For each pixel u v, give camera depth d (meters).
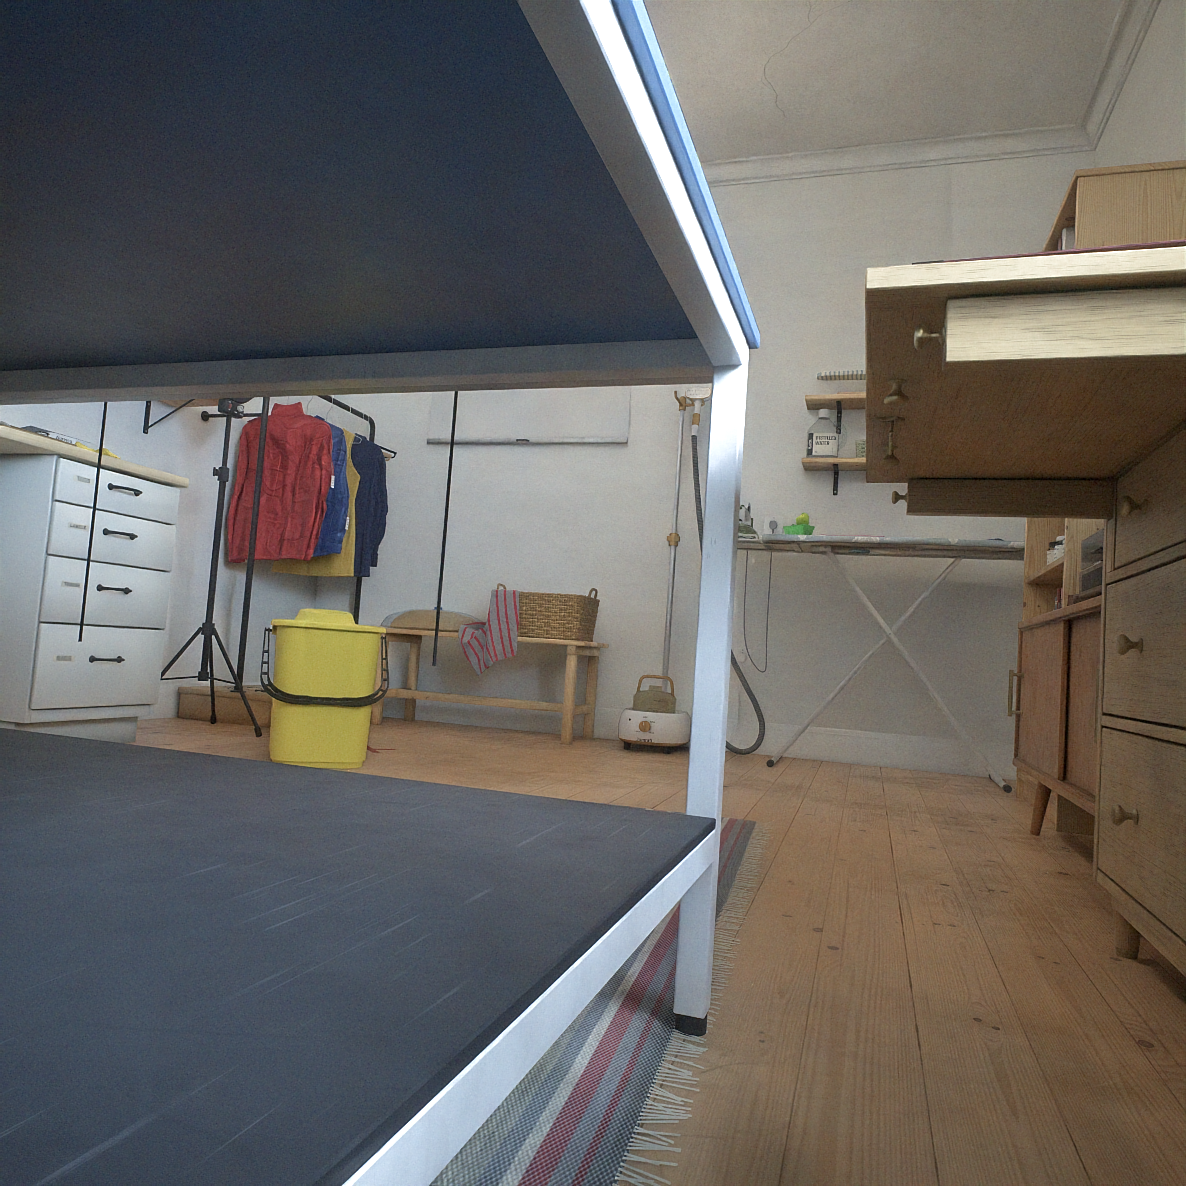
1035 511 1.376
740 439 0.966
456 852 0.696
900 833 2.171
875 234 3.895
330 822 0.775
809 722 3.489
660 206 0.635
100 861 0.599
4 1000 0.375
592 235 0.757
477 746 3.391
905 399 0.956
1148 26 2.950
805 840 2.000
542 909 0.560
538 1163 0.668
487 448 4.377
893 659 3.722
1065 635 1.881
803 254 3.984
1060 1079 0.878
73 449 2.492
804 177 4.005
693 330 0.960
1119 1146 0.758
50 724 2.553
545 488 4.265
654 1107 0.765
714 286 0.790
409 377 1.093
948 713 3.314
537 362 1.039
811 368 3.929
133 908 0.506
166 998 0.388
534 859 0.691
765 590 3.907
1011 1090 0.847
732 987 1.065
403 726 3.966
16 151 0.685
